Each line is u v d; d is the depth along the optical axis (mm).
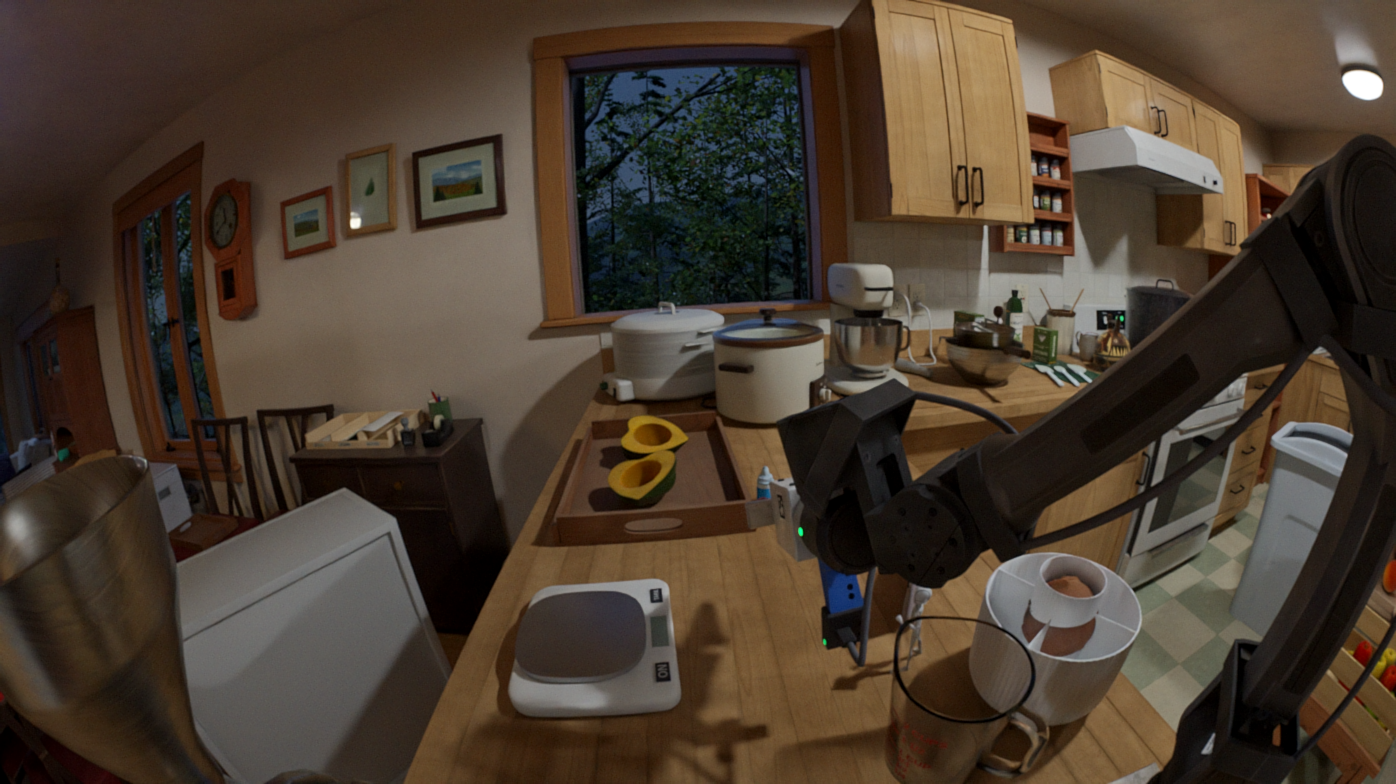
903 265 1692
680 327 1309
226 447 1515
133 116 957
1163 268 1757
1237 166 1337
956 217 1351
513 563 642
